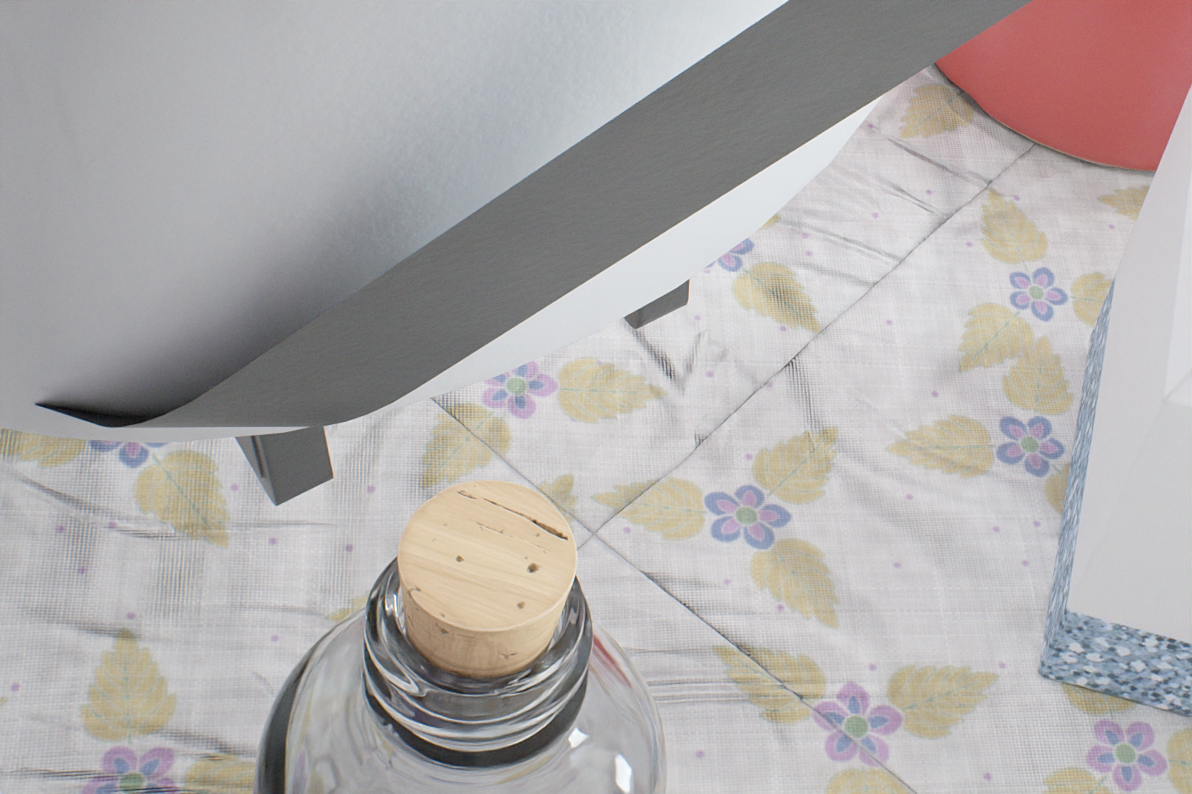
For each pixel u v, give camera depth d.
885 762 0.296
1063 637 0.302
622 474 0.320
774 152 0.100
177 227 0.098
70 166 0.093
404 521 0.307
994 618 0.315
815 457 0.330
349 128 0.095
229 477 0.305
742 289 0.345
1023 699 0.307
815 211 0.359
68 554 0.294
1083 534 0.299
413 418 0.317
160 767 0.277
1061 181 0.375
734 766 0.291
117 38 0.087
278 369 0.103
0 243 0.097
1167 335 0.272
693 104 0.092
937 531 0.324
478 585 0.186
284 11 0.088
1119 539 0.284
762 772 0.292
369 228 0.102
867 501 0.326
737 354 0.337
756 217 0.124
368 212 0.101
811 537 0.319
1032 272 0.360
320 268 0.103
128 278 0.100
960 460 0.334
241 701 0.285
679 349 0.335
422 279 0.099
